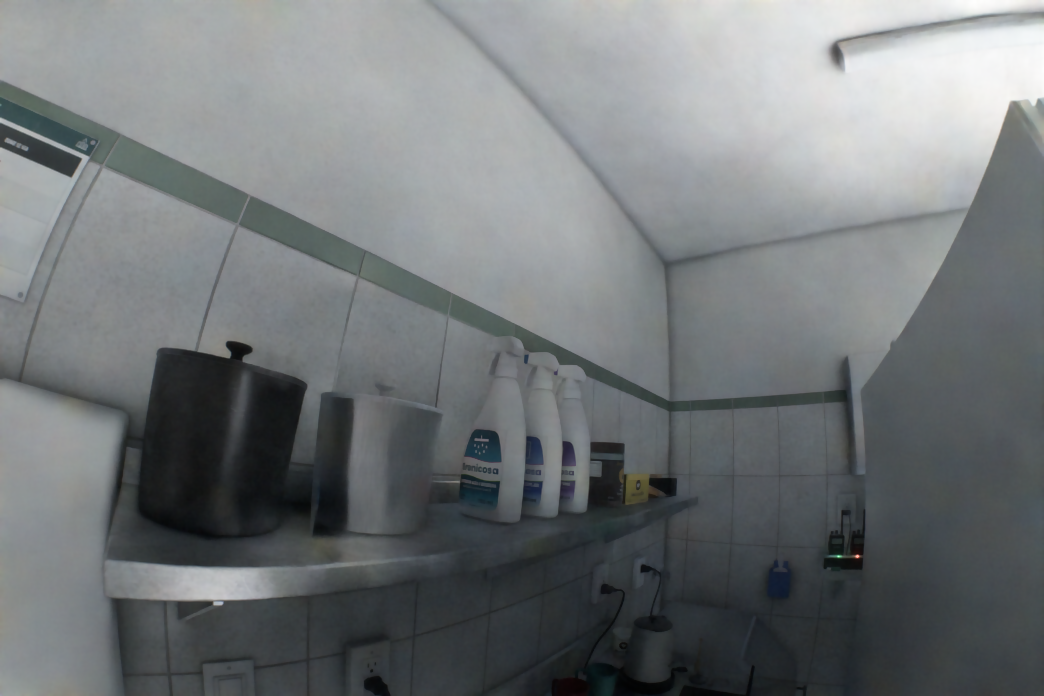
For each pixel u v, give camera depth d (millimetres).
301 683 397
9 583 116
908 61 634
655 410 1607
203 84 383
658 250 1874
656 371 1667
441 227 742
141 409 325
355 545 309
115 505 221
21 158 199
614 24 807
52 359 246
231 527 247
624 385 1363
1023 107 99
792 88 870
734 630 1092
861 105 838
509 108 986
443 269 736
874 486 707
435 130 752
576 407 721
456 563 339
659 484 1071
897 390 520
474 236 817
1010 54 423
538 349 960
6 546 124
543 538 451
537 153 1073
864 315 1317
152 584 148
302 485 462
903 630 351
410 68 705
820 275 1476
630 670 835
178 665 281
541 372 669
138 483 300
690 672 870
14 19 138
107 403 294
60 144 237
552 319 1027
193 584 168
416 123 710
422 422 412
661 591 1545
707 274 1835
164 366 247
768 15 681
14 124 183
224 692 307
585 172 1326
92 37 239
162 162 350
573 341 1103
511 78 1010
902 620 367
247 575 197
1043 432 125
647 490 929
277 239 482
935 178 982
